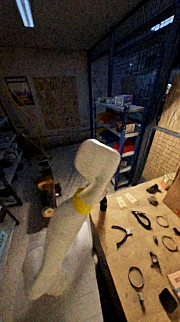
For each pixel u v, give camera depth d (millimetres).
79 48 2405
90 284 501
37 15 1267
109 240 612
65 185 2133
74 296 474
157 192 869
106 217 720
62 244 275
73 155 3067
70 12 1244
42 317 433
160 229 648
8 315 924
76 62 2577
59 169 2562
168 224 669
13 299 994
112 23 1504
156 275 493
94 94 3091
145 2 1052
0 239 1198
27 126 2938
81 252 599
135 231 644
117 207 776
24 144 3158
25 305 459
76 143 3718
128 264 527
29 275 312
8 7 1125
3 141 1894
